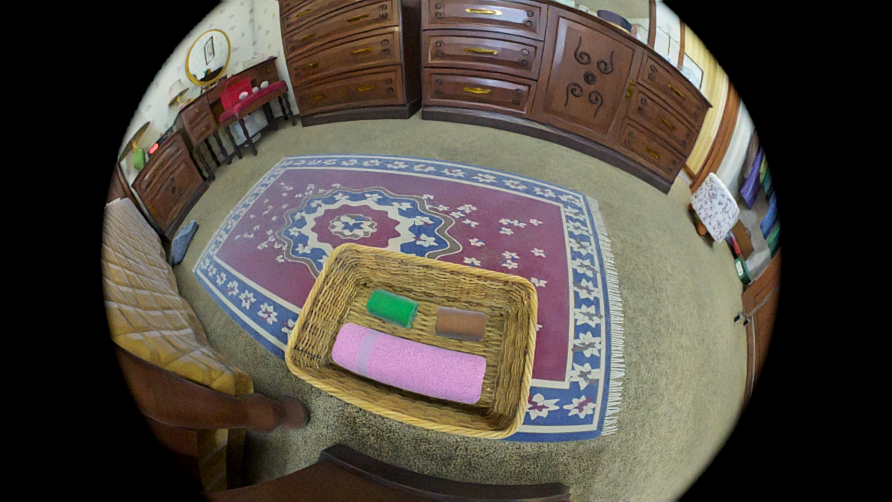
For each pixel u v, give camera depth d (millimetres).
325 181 688
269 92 820
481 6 417
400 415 211
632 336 370
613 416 268
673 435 154
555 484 191
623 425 246
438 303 426
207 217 649
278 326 386
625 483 130
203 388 98
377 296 374
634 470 147
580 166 800
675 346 324
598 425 261
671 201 760
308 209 603
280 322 392
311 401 307
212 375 153
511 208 597
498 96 815
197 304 386
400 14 497
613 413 272
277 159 880
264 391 297
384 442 277
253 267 475
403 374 278
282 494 63
